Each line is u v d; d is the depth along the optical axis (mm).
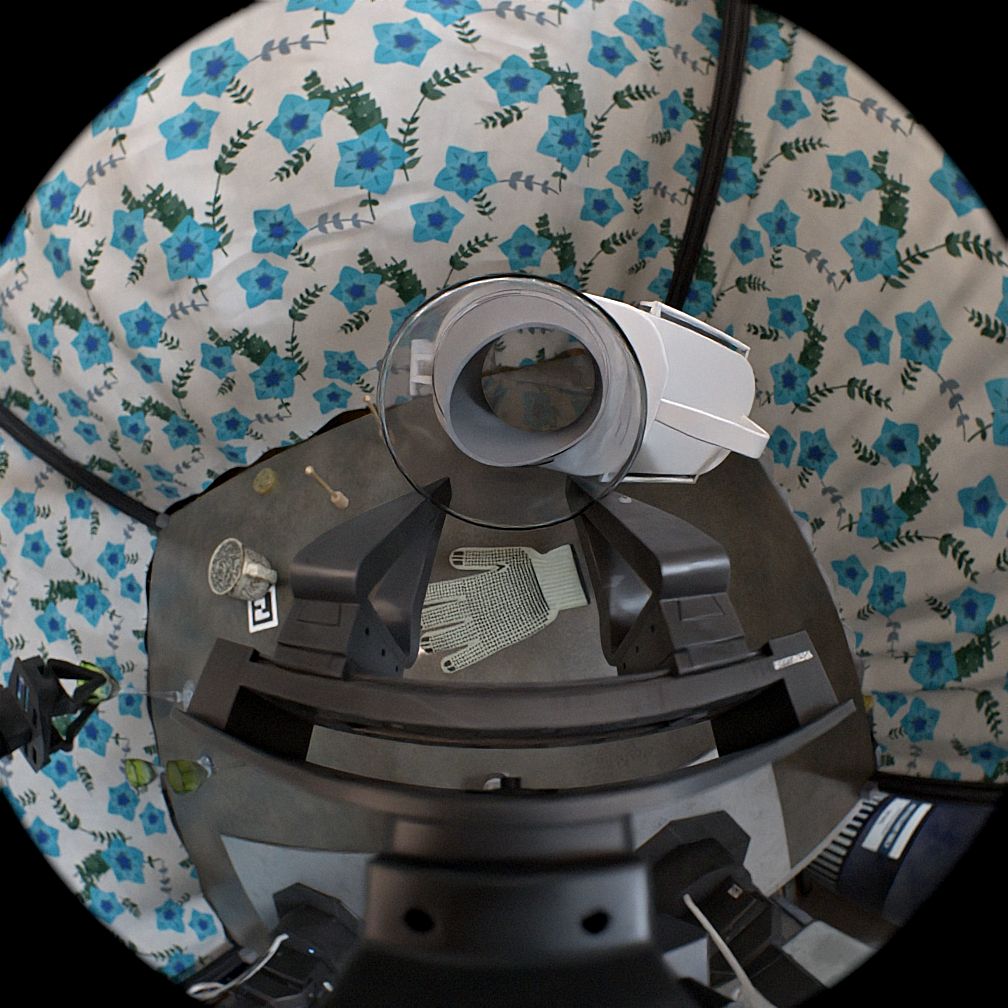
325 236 260
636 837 236
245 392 399
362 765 305
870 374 202
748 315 360
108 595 297
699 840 211
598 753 305
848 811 160
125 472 363
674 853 204
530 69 111
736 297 379
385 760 309
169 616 393
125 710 242
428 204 272
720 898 114
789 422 388
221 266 217
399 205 257
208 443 453
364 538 73
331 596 62
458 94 139
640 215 340
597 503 97
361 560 63
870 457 241
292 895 169
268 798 265
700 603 60
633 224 353
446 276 384
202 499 510
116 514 356
